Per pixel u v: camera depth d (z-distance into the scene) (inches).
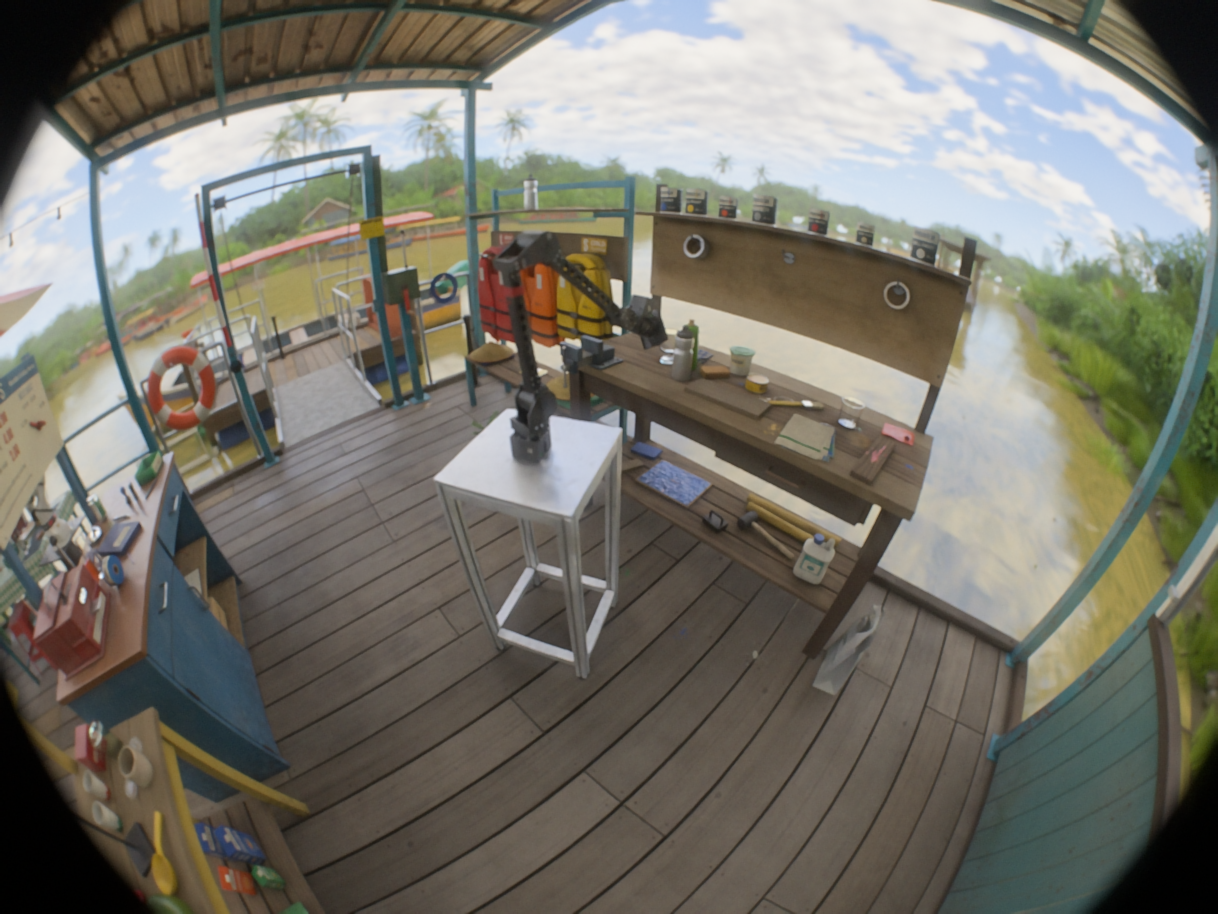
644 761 44.23
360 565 69.61
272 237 1091.40
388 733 43.02
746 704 51.24
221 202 57.52
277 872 14.82
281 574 63.66
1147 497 23.17
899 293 46.46
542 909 24.97
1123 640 17.89
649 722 49.40
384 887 22.69
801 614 64.74
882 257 46.21
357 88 67.63
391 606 62.82
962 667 49.44
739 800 38.42
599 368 64.91
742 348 65.02
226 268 137.58
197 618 32.38
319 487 88.44
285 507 80.63
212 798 20.71
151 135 28.28
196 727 20.84
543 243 32.96
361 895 20.34
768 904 24.53
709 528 71.42
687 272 70.54
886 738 42.46
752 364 69.88
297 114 961.95
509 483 39.88
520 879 28.40
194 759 15.10
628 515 86.84
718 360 70.58
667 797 39.61
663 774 42.56
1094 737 14.07
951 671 49.43
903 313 47.32
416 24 53.66
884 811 32.42
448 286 273.72
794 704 50.33
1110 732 11.87
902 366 50.36
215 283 64.29
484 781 39.86
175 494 40.59
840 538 66.38
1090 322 342.11
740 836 33.83
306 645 52.02
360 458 100.16
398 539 77.04
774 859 30.16
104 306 37.12
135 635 16.27
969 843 22.30
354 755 38.46
